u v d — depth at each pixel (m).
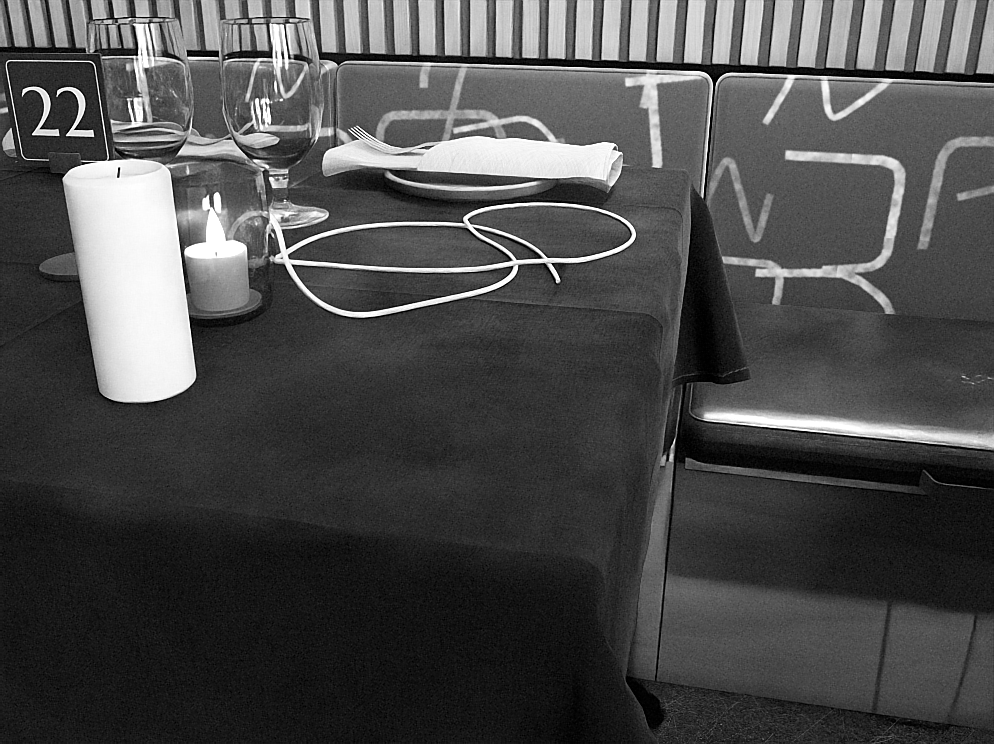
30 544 0.420
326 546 0.387
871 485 1.177
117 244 0.458
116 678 0.440
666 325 0.627
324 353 0.555
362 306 0.627
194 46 1.734
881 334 1.403
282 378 0.523
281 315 0.612
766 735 1.294
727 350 1.025
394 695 0.402
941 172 1.472
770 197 1.541
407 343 0.570
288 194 0.906
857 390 1.227
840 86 1.478
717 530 1.271
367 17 1.659
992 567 1.205
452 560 0.377
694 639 1.347
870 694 1.319
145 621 0.416
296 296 0.644
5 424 0.471
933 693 1.296
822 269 1.555
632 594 0.551
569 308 0.625
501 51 1.618
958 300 1.523
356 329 0.590
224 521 0.398
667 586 1.323
